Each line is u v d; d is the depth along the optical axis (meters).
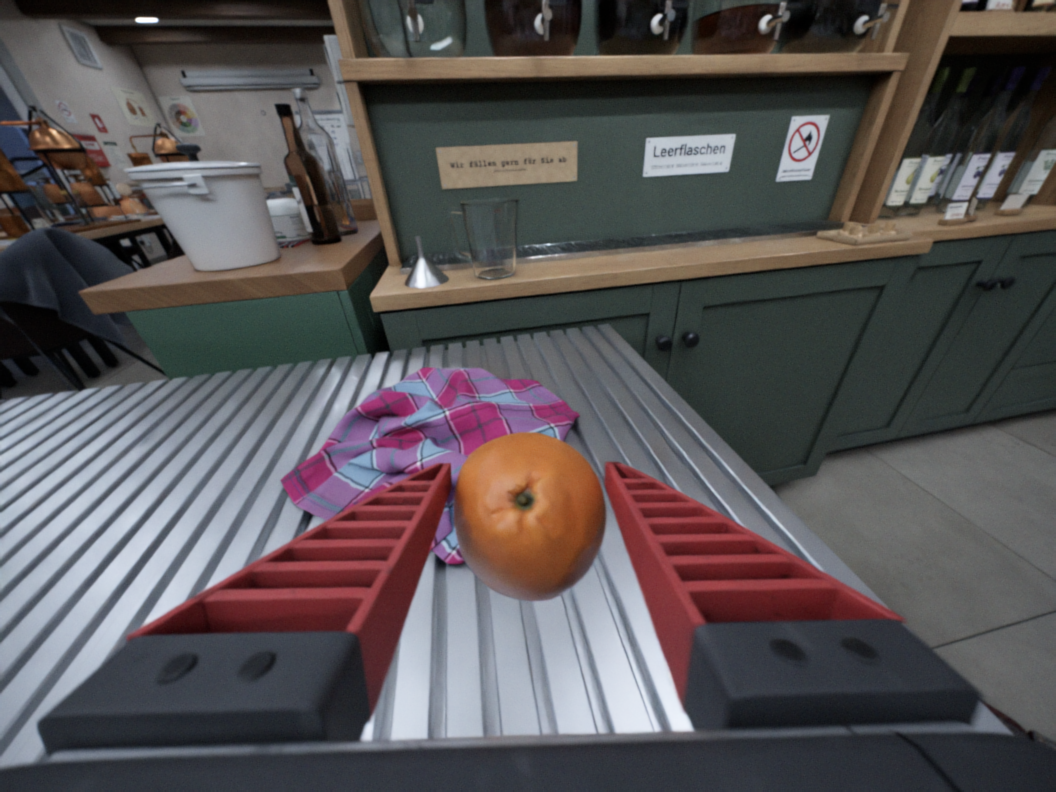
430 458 0.346
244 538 0.326
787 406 1.011
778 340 0.886
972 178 1.014
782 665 0.057
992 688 0.789
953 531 1.107
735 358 0.888
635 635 0.247
